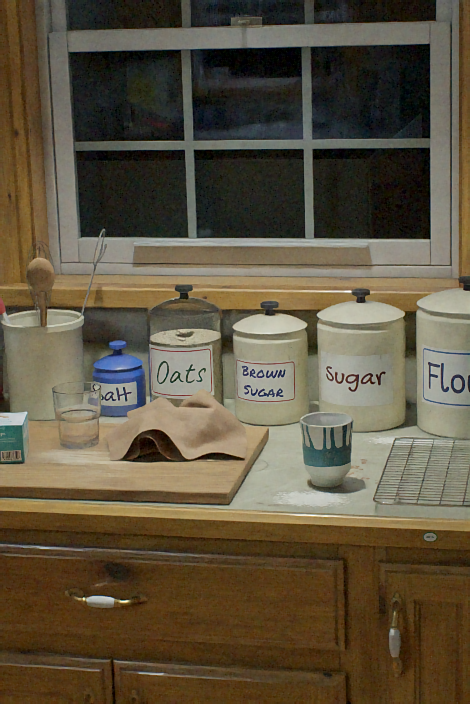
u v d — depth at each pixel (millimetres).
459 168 2701
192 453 2467
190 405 2551
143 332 2896
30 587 2357
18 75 2821
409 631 2241
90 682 2373
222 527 2263
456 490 2273
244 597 2284
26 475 2394
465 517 2207
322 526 2229
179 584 2302
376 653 2282
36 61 2884
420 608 2238
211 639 2318
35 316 2851
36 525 2328
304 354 2690
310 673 2299
